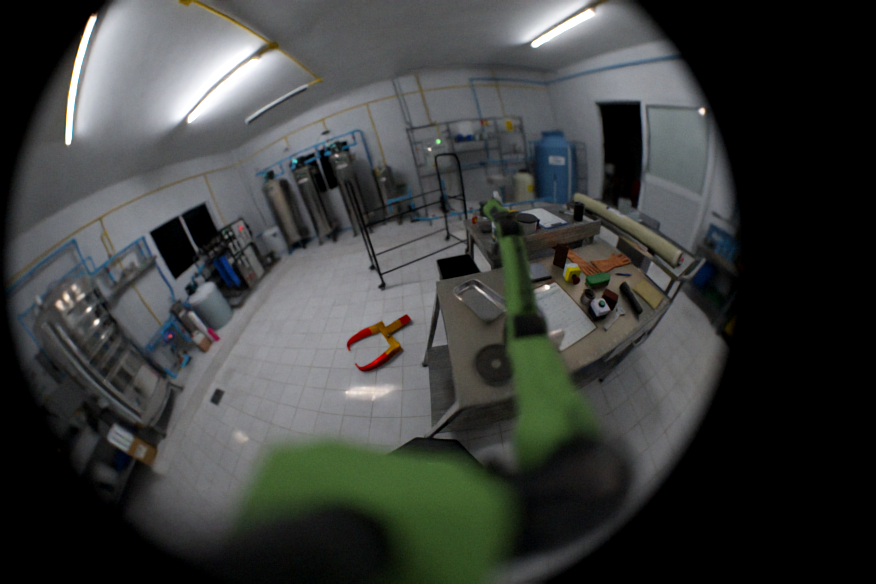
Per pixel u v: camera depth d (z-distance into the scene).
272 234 3.698
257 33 0.638
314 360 1.584
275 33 0.731
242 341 2.016
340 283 2.613
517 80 1.998
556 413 0.089
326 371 1.453
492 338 0.553
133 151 0.846
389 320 1.798
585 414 0.064
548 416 0.094
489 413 0.668
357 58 1.614
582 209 0.714
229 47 0.631
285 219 3.485
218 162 3.012
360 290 2.350
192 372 1.416
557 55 0.892
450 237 2.834
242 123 2.286
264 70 1.220
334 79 2.088
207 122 1.591
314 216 3.376
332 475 0.072
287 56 1.145
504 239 0.432
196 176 2.489
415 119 2.919
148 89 0.411
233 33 0.508
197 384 1.259
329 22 0.808
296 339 1.877
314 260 3.530
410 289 2.101
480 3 0.496
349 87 2.561
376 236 3.276
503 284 0.739
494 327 0.585
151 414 0.583
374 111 2.921
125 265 1.161
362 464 0.086
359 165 3.490
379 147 3.277
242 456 0.738
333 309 2.171
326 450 0.100
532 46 0.896
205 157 2.655
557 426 0.075
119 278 1.043
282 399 1.249
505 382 0.398
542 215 0.976
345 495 0.057
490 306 0.661
